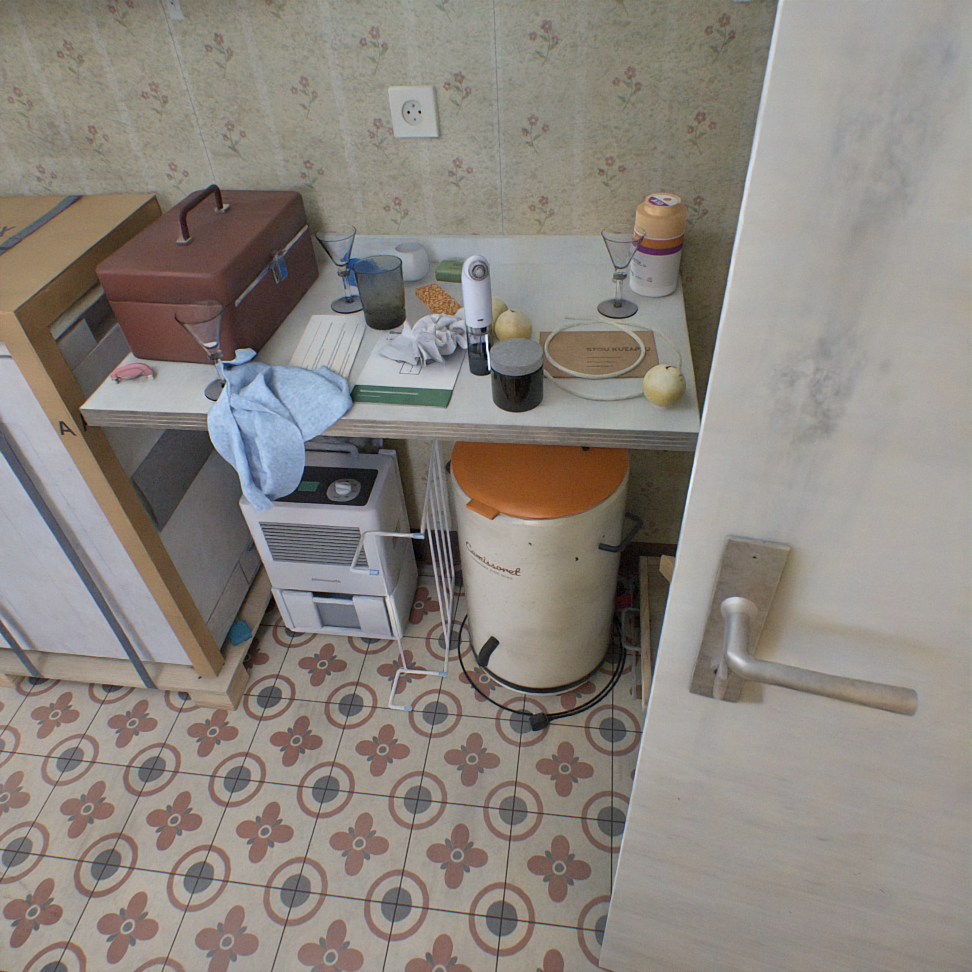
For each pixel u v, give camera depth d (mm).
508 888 1357
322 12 1106
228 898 1370
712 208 1229
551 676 1560
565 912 1321
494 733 1591
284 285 1205
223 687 1609
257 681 1724
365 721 1630
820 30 289
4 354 1065
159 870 1415
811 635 526
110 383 1109
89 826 1487
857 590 484
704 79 1099
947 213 319
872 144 310
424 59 1132
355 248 1352
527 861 1391
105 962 1301
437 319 1125
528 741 1573
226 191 1256
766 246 352
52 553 1394
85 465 1197
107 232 1179
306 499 1493
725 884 860
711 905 915
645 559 1797
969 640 483
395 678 1700
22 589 1497
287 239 1199
